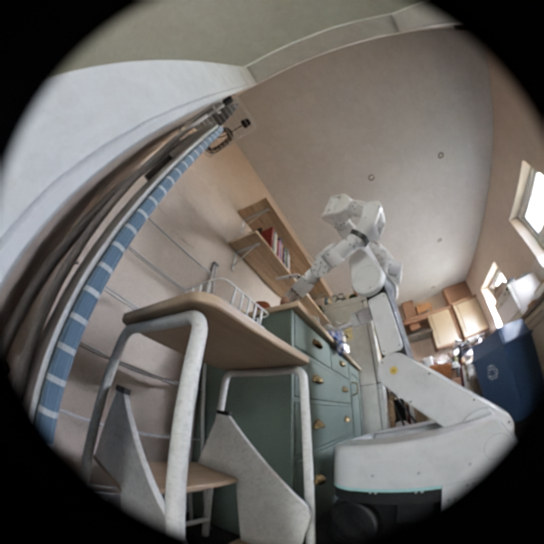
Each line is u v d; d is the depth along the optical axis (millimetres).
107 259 195
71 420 285
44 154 95
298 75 1411
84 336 438
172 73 296
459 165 1861
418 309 3933
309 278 974
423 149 1814
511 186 1490
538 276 1302
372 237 897
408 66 1195
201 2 812
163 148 496
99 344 475
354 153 1962
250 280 1440
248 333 348
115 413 251
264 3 883
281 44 1192
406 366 594
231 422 460
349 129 1773
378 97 1490
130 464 171
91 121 142
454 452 247
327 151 1969
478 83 1073
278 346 400
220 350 439
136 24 828
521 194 1427
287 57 945
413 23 532
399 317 811
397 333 718
